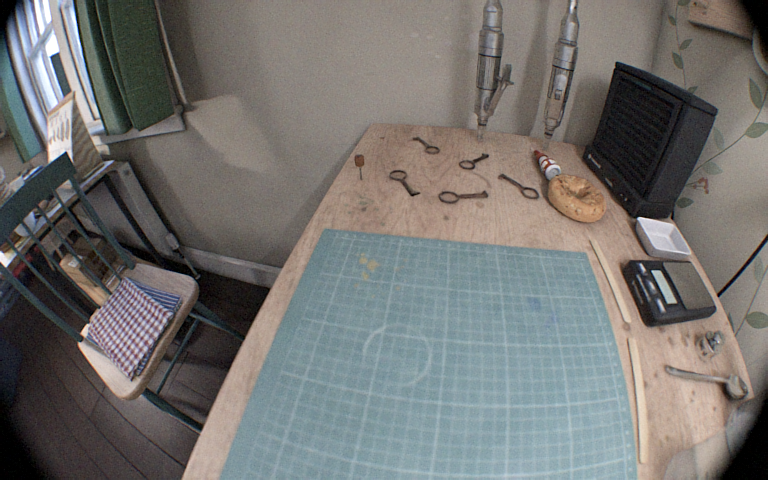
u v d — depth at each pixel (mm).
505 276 240
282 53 516
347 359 191
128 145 813
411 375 180
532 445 129
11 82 550
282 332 209
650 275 199
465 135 479
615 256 244
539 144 453
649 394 130
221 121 667
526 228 288
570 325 193
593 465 106
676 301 169
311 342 202
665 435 99
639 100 252
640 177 272
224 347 972
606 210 304
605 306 201
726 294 175
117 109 454
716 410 88
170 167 841
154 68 427
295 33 481
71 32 546
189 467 119
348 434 149
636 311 190
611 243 259
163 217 1090
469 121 542
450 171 384
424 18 421
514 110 499
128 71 373
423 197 340
